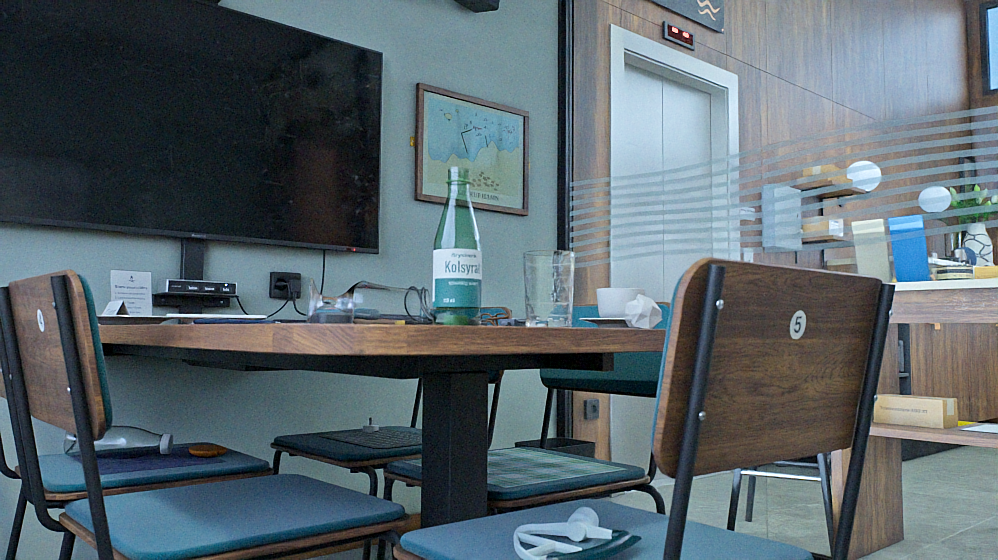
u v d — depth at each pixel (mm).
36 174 1966
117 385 2124
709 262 689
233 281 2353
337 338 728
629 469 1537
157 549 947
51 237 2036
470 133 2988
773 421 799
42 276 987
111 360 2117
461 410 1221
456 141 2940
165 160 2178
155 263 2206
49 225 1981
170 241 2236
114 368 2121
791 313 789
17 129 1943
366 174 2611
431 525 1228
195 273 2249
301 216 2445
